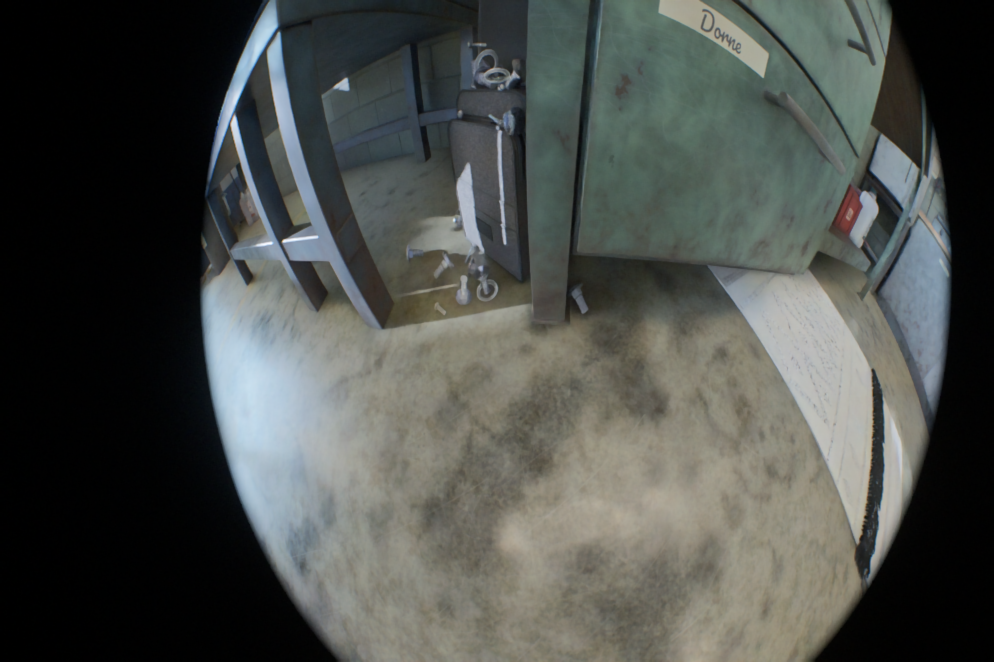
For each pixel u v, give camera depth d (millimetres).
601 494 195
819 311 412
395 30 244
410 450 182
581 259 423
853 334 368
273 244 125
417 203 500
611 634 97
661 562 145
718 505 177
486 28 251
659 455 223
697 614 97
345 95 497
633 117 161
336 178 151
